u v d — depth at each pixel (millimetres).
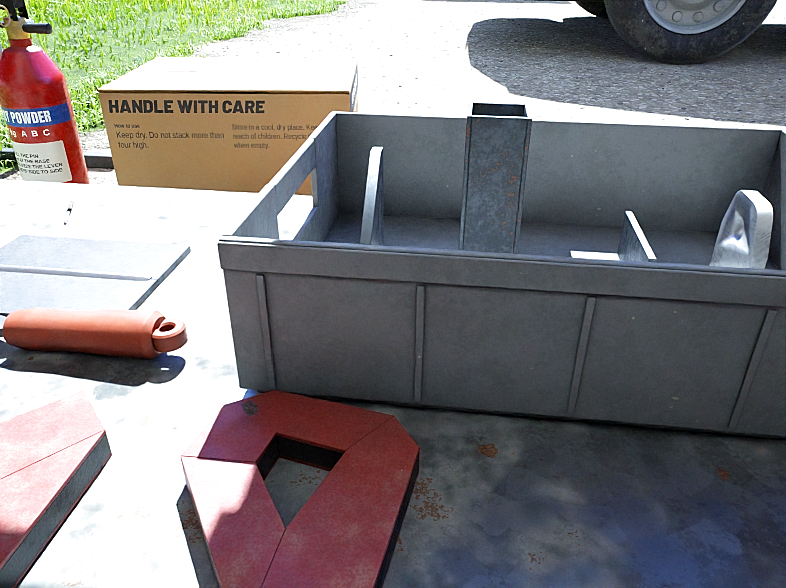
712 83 2315
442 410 351
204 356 395
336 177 547
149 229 563
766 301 285
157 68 1161
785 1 5309
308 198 632
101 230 561
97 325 378
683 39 2571
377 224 468
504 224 424
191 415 346
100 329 377
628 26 2576
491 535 278
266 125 1034
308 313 323
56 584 256
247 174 1074
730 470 313
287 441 310
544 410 333
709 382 312
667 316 297
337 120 532
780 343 296
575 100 2062
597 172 524
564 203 541
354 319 321
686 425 326
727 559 268
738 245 423
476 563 266
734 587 257
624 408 326
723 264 446
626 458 320
